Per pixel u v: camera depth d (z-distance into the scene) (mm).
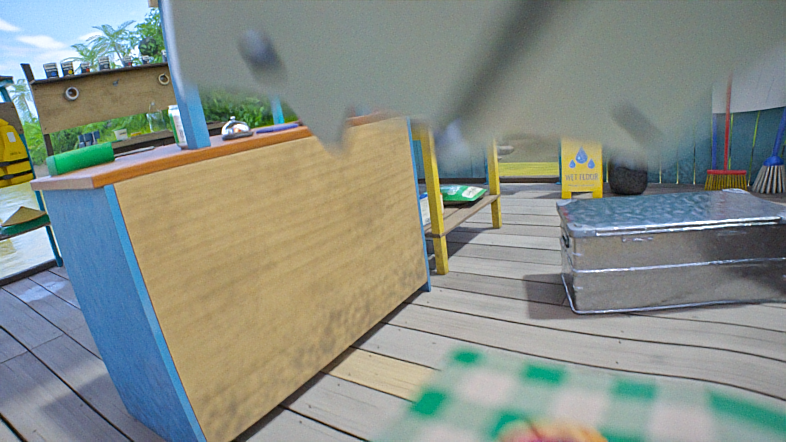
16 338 2040
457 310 1792
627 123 90
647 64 75
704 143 2836
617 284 1555
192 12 66
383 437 217
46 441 1266
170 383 1013
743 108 2568
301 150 1299
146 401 1190
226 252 1113
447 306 1835
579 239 1537
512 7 65
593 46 72
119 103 3552
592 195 3087
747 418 184
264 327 1225
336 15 67
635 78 78
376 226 1623
